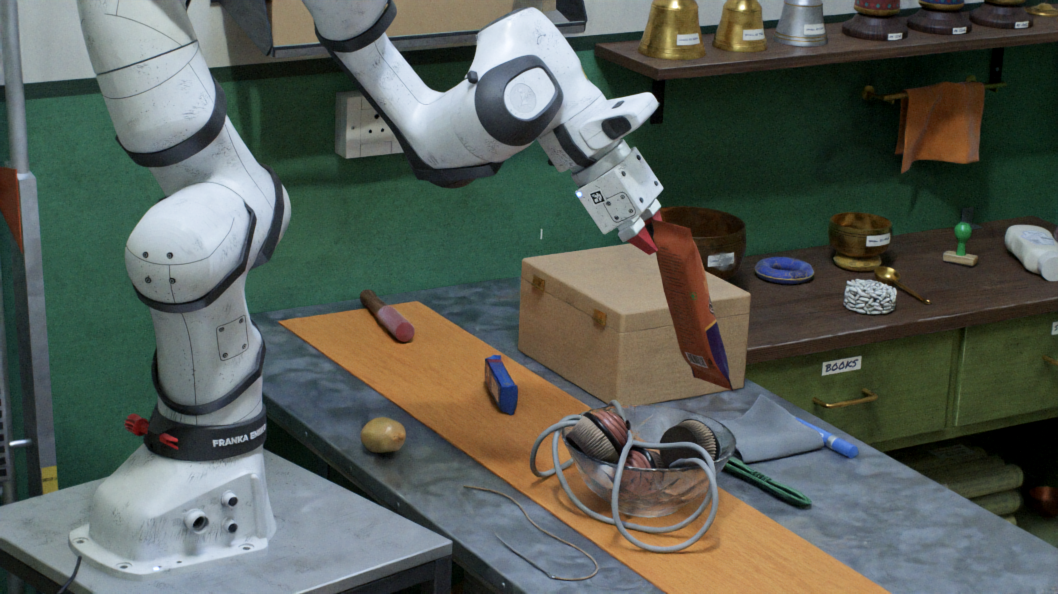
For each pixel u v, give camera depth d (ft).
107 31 8.103
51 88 10.363
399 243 11.487
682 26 11.461
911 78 12.832
